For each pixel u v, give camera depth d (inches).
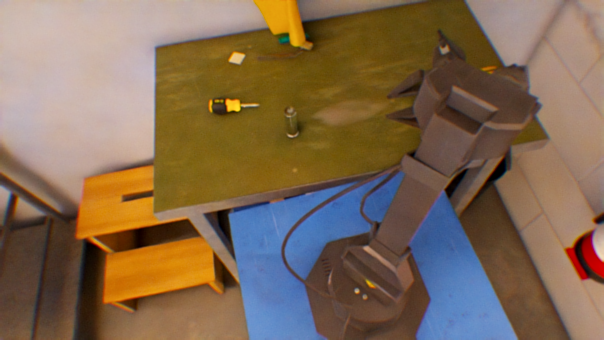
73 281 59.40
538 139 33.04
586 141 47.17
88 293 64.30
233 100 37.02
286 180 32.42
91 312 62.75
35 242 62.93
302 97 36.74
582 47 45.19
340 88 37.02
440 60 23.42
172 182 32.93
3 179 51.12
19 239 63.35
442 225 29.38
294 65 38.83
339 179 32.30
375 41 39.86
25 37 37.85
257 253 29.09
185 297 63.09
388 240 19.80
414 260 27.83
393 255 20.03
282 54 39.29
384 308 23.61
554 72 50.28
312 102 36.37
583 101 46.50
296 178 32.46
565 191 52.32
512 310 59.41
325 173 32.54
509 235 65.20
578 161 49.04
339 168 32.71
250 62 39.37
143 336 60.50
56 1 35.38
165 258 57.92
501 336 25.42
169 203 31.96
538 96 54.10
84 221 52.52
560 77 49.41
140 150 56.16
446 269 27.74
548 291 60.09
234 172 33.08
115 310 62.69
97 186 55.12
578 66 46.27
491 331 25.60
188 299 62.90
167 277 56.49
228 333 60.02
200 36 41.38
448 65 15.46
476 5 44.62
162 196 32.32
